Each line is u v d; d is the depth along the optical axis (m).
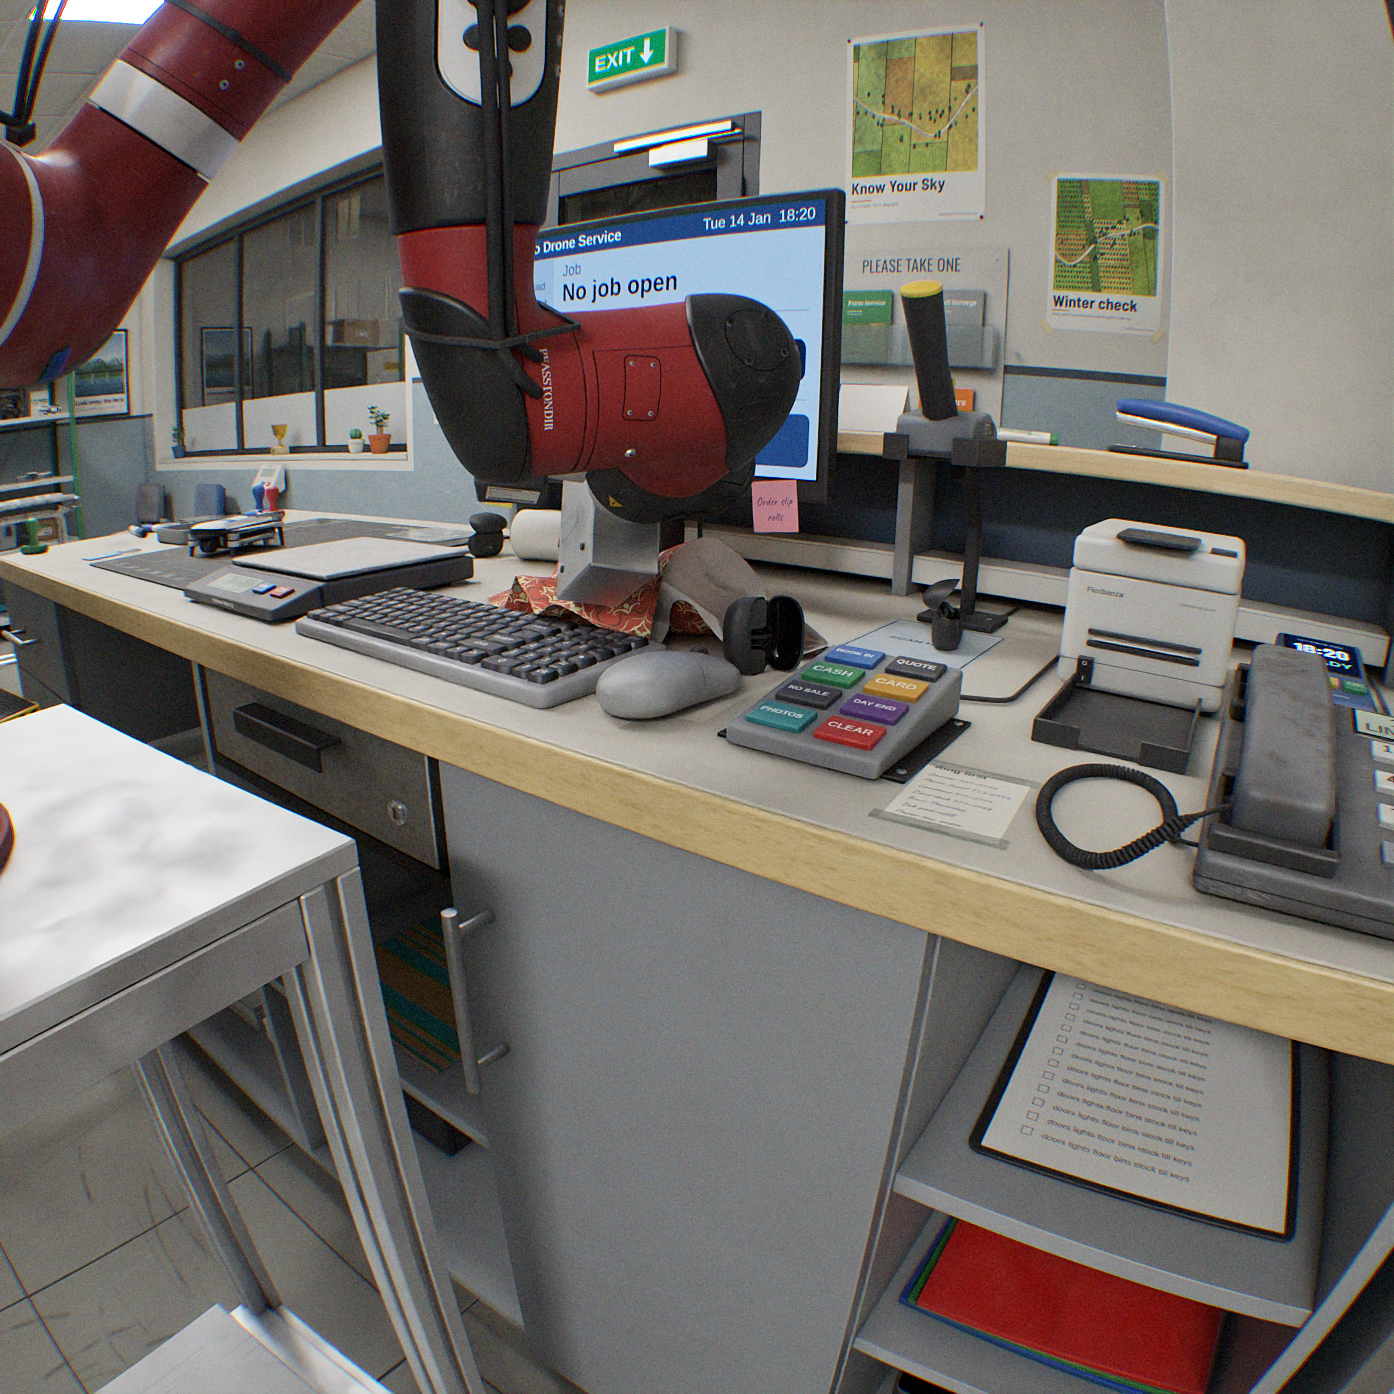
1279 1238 0.399
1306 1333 0.343
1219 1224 0.420
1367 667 0.762
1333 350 0.783
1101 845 0.401
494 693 0.597
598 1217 0.657
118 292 0.409
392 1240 0.484
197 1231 1.039
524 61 0.309
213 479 4.696
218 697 0.840
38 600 1.211
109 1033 0.306
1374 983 0.280
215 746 0.889
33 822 0.410
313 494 4.067
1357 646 0.715
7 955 0.295
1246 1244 0.403
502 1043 0.654
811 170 2.257
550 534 1.100
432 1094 0.822
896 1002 0.431
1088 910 0.348
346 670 0.652
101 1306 0.861
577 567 0.614
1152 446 1.966
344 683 0.630
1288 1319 0.353
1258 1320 0.437
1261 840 0.327
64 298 0.353
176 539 1.358
